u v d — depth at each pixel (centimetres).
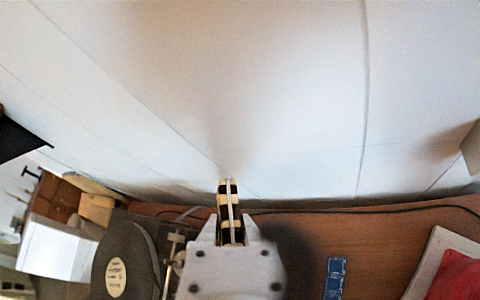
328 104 14.9
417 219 24.3
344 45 10.1
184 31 11.1
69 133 28.2
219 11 9.7
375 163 21.7
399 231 25.2
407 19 7.2
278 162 25.5
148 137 24.9
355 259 26.8
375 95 12.9
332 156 22.0
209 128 20.9
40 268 71.0
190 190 45.4
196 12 9.9
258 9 9.3
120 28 10.9
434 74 9.4
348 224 30.5
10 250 280.9
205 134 22.1
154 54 13.0
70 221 126.6
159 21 10.5
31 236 68.9
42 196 118.8
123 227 43.5
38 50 12.1
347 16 8.4
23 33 10.0
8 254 266.3
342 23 8.9
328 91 13.7
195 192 46.2
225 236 19.8
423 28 7.2
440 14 6.0
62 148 36.8
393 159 20.1
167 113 19.5
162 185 46.1
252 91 15.3
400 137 16.4
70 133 28.2
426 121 13.5
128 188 59.2
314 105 15.4
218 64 13.3
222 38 11.4
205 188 41.6
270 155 24.2
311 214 34.8
